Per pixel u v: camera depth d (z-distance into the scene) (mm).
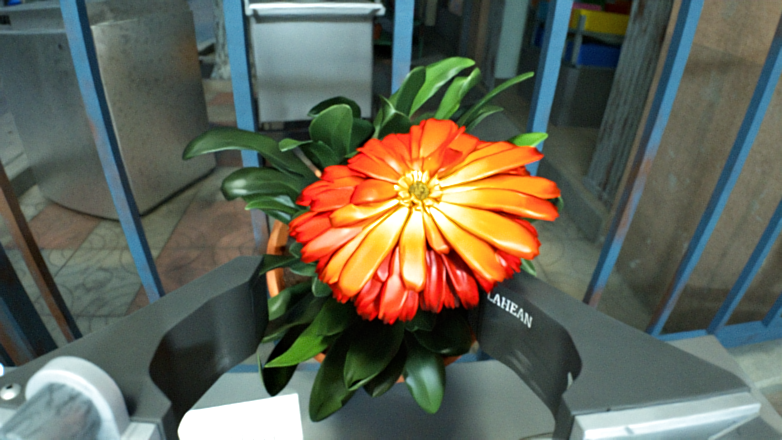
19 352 447
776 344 720
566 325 100
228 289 114
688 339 424
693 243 504
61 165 1688
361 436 323
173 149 1949
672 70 368
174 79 1853
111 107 1565
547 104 374
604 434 67
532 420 341
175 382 94
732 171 440
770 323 625
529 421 340
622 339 93
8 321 419
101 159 351
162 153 1887
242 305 119
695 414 69
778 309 609
